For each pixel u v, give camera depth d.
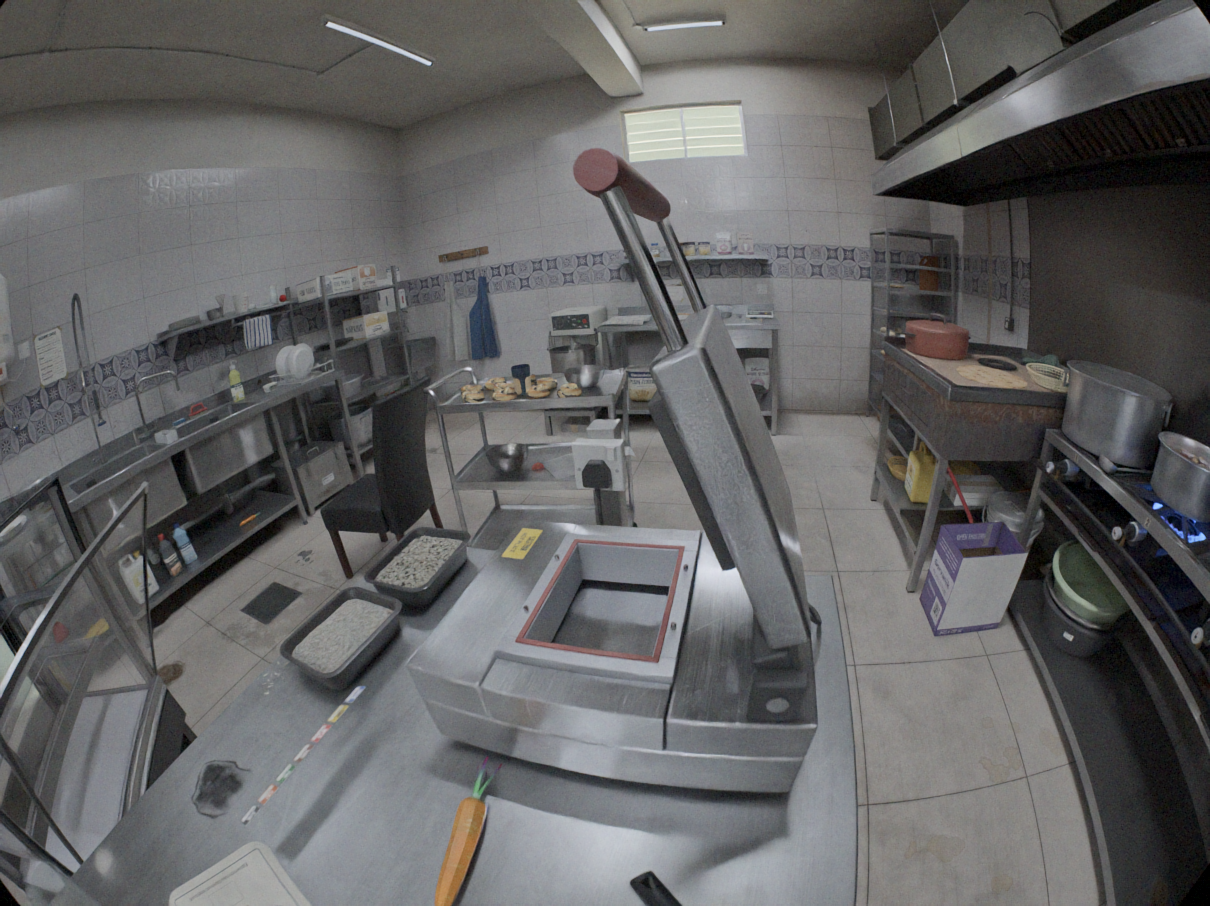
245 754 0.384
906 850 0.714
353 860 0.288
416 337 4.923
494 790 0.395
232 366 2.577
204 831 0.254
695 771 0.357
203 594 2.011
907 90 2.044
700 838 0.326
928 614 1.542
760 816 0.337
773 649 0.317
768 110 3.186
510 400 1.858
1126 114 0.487
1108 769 0.489
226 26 1.210
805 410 4.096
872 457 3.040
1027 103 0.700
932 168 1.592
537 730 0.389
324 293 3.019
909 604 1.655
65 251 1.206
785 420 3.904
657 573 0.569
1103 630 0.846
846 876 0.247
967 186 2.163
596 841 0.335
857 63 2.724
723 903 0.254
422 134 4.062
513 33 2.491
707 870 0.291
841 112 2.988
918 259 3.277
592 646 0.494
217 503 2.417
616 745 0.368
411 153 4.175
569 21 2.009
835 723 0.424
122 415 1.838
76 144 0.993
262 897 0.207
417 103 3.511
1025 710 0.957
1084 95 0.430
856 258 3.469
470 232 4.359
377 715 0.486
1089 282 1.202
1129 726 0.552
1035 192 1.475
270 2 1.215
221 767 0.352
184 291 2.217
